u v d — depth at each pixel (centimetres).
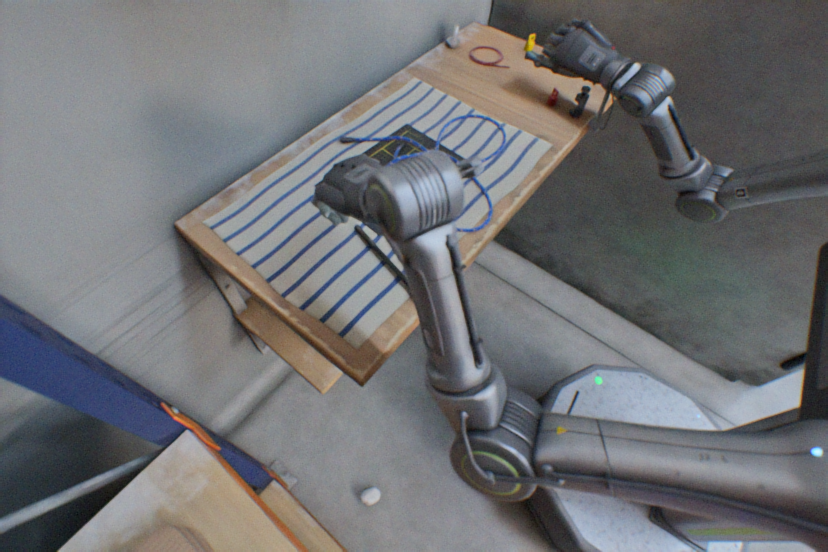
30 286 59.9
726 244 120.7
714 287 132.1
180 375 99.9
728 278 127.1
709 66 96.4
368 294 65.8
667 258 136.2
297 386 148.4
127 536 55.5
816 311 58.0
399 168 36.9
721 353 147.1
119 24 50.9
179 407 107.1
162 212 70.6
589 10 104.6
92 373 42.9
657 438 41.3
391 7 87.3
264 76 71.7
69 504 93.8
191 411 112.8
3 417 68.2
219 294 94.7
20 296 59.6
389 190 35.6
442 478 132.8
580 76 85.9
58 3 45.4
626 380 125.5
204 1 57.2
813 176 71.0
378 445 137.9
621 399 122.2
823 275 60.9
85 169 57.0
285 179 79.7
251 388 133.6
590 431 44.5
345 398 146.4
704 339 147.9
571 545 106.2
